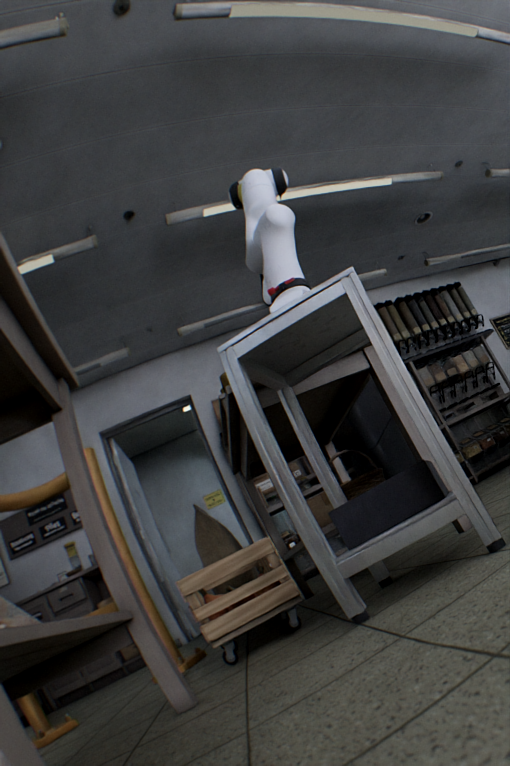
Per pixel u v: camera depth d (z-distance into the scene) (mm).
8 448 2406
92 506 733
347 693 488
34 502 1278
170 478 5202
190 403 3736
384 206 3861
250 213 1184
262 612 1106
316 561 902
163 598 2895
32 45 805
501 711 305
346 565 910
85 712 1144
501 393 5441
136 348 3247
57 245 1779
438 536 1825
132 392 3351
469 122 3340
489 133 3622
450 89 2848
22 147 1136
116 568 718
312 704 490
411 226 4458
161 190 2107
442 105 2980
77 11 848
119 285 2494
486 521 954
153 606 1416
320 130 2562
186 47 1407
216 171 2302
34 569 2238
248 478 2022
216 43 1502
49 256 1662
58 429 734
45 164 1321
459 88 2882
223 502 5529
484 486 3519
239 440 1681
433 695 388
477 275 6254
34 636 279
